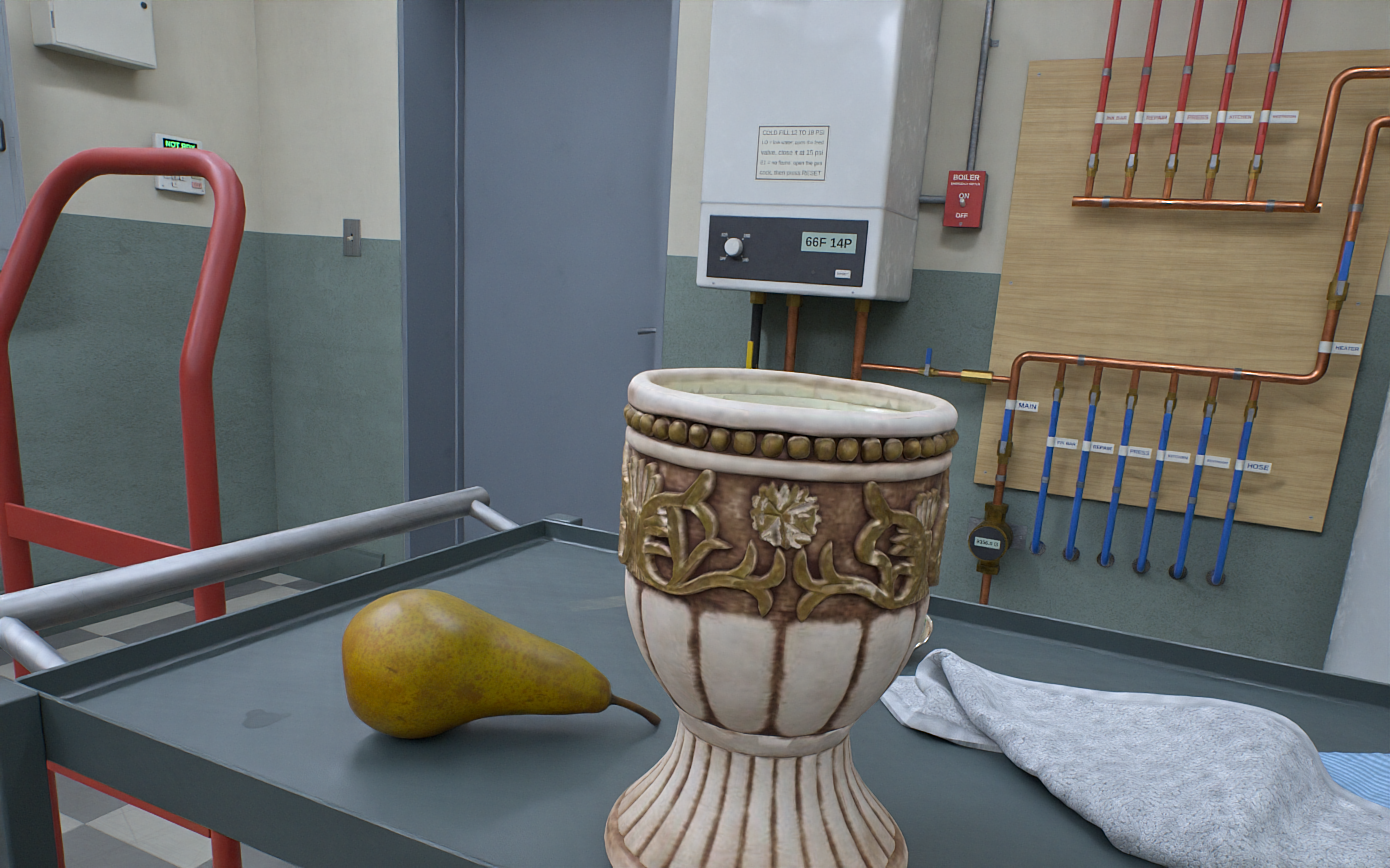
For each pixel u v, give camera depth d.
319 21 2.930
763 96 2.075
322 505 3.322
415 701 0.459
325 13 2.914
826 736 0.369
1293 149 1.920
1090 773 0.459
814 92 2.026
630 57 2.787
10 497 0.972
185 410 0.820
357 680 0.459
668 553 0.336
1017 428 2.253
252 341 3.222
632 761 0.480
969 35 2.151
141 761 0.442
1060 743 0.491
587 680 0.496
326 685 0.542
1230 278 2.009
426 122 2.943
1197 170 1.998
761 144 2.096
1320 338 1.961
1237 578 2.126
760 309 2.419
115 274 2.779
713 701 0.352
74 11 2.490
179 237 2.934
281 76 3.036
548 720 0.518
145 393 2.918
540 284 3.068
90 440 2.792
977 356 2.277
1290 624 2.098
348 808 0.389
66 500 2.759
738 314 2.519
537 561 0.806
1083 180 2.093
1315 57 1.876
